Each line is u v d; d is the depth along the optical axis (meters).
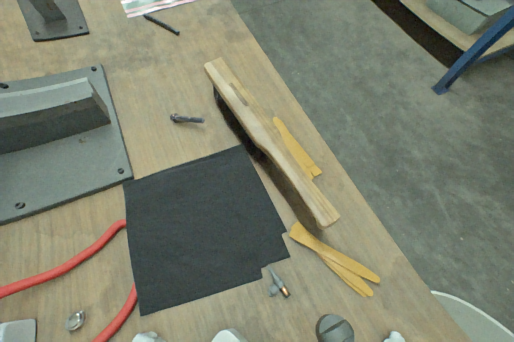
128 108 0.527
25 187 0.442
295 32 1.987
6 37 0.611
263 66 0.571
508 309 1.183
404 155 1.502
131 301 0.362
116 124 0.495
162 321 0.361
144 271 0.373
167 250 0.397
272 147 0.391
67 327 0.355
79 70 0.559
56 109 0.433
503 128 1.562
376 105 1.664
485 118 1.596
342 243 0.401
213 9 0.661
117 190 0.449
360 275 0.373
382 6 2.081
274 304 0.367
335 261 0.382
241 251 0.395
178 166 0.463
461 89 1.698
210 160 0.465
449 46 1.862
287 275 0.383
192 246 0.400
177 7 0.667
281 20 2.052
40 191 0.438
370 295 0.364
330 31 1.981
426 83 1.732
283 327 0.355
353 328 0.353
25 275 0.394
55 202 0.429
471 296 1.195
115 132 0.487
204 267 0.386
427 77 1.754
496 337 0.864
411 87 1.721
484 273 1.234
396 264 0.387
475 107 1.633
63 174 0.451
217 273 0.384
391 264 0.387
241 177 0.452
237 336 0.297
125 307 0.358
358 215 0.420
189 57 0.588
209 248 0.398
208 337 0.352
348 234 0.407
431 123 1.594
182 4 0.672
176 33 0.614
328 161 0.464
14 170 0.456
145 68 0.576
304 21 2.040
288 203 0.431
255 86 0.546
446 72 1.607
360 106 1.664
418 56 1.839
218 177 0.450
